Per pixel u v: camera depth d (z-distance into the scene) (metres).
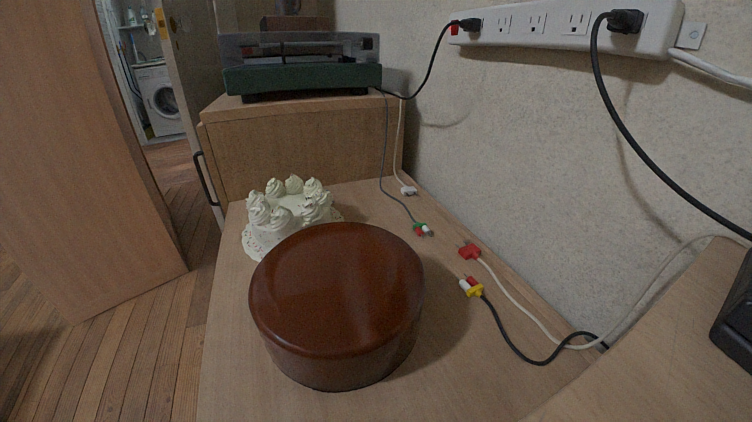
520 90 0.348
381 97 0.556
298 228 0.383
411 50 0.597
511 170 0.398
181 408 0.583
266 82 0.474
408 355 0.272
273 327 0.215
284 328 0.215
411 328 0.240
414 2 0.536
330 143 0.565
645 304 0.237
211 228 1.293
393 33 0.660
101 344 0.693
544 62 0.301
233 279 0.355
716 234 0.136
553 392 0.231
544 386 0.237
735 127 0.145
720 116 0.153
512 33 0.300
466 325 0.305
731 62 0.135
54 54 0.470
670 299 0.095
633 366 0.072
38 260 0.592
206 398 0.218
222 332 0.282
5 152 0.454
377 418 0.217
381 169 0.629
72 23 0.471
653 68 0.193
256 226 0.383
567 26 0.233
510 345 0.276
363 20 0.835
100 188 0.680
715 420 0.051
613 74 0.230
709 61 0.150
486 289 0.354
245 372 0.245
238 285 0.346
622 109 0.231
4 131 0.437
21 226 0.534
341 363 0.205
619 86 0.227
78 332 0.711
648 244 0.230
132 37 2.419
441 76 0.513
